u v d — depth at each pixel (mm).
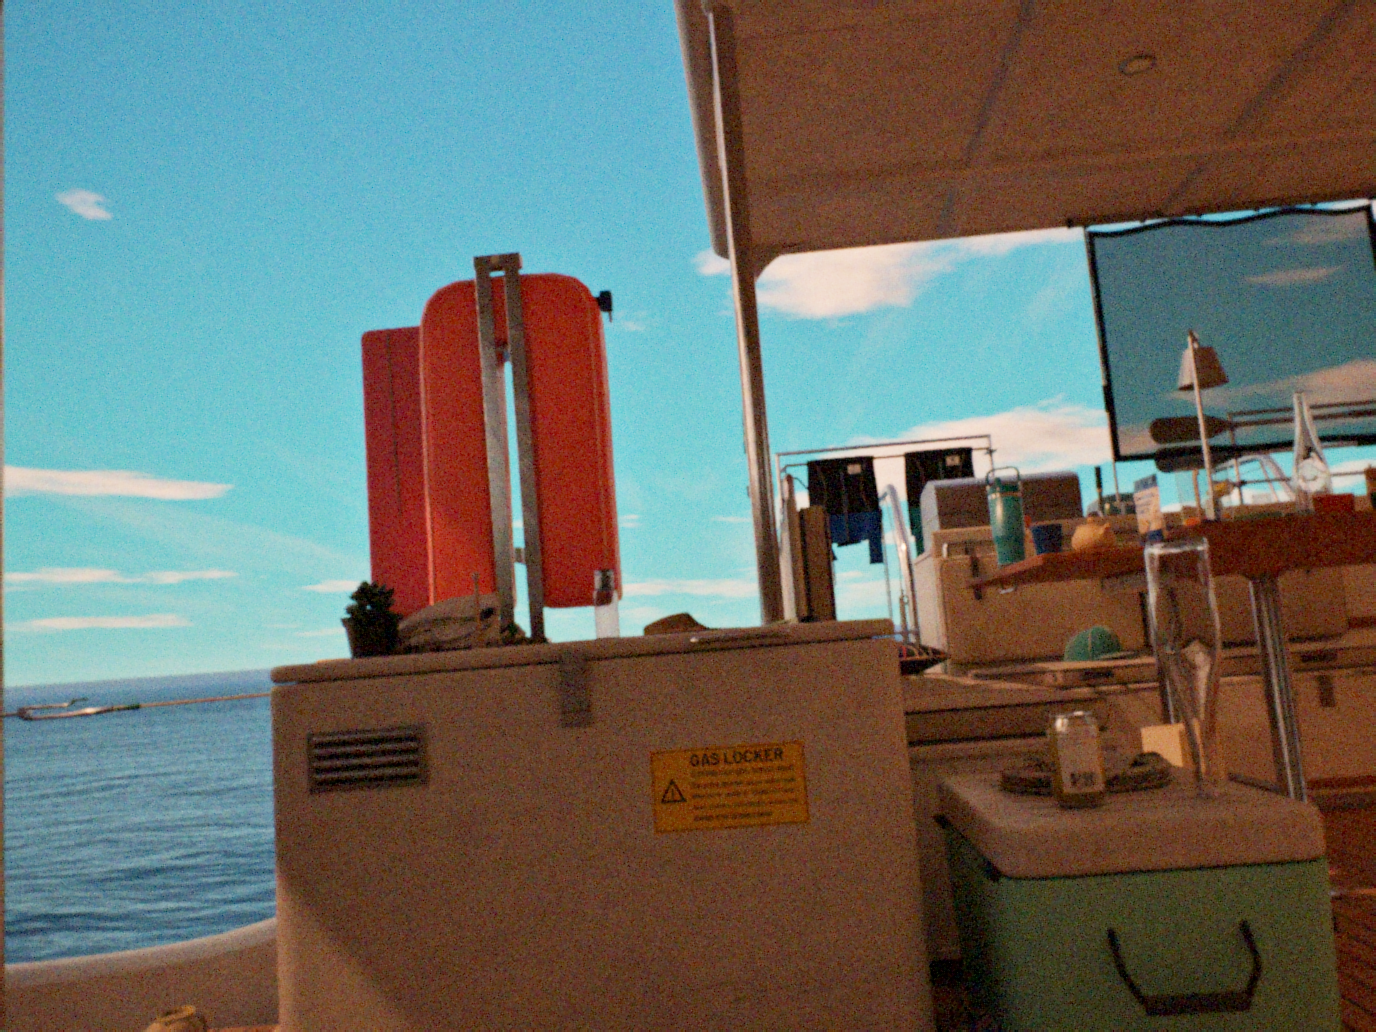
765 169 3430
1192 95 3164
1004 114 3132
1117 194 3855
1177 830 1288
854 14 2621
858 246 4127
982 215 3951
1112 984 1277
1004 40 2789
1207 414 3917
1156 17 2737
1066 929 1285
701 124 3084
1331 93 3219
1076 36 2797
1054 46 2837
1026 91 3063
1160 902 1281
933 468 5901
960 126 3243
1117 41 2836
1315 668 3283
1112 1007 1275
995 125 3196
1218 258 4027
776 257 4091
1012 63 2855
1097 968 1279
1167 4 2683
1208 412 3918
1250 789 1450
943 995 1846
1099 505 6000
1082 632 3533
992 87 3014
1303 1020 1261
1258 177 3802
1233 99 3208
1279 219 3984
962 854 1597
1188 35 2834
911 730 1980
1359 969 1812
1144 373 3997
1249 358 3983
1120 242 4065
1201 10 2722
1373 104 3312
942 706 2001
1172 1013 1229
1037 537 2700
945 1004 1801
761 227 3900
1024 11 2647
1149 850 1287
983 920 1482
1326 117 3375
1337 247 4003
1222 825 1285
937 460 5905
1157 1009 1228
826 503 5911
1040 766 1699
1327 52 2925
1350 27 2807
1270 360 3960
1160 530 2622
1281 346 3947
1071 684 3325
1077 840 1294
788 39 2706
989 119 3158
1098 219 4042
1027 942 1293
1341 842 2785
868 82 2945
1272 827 1281
